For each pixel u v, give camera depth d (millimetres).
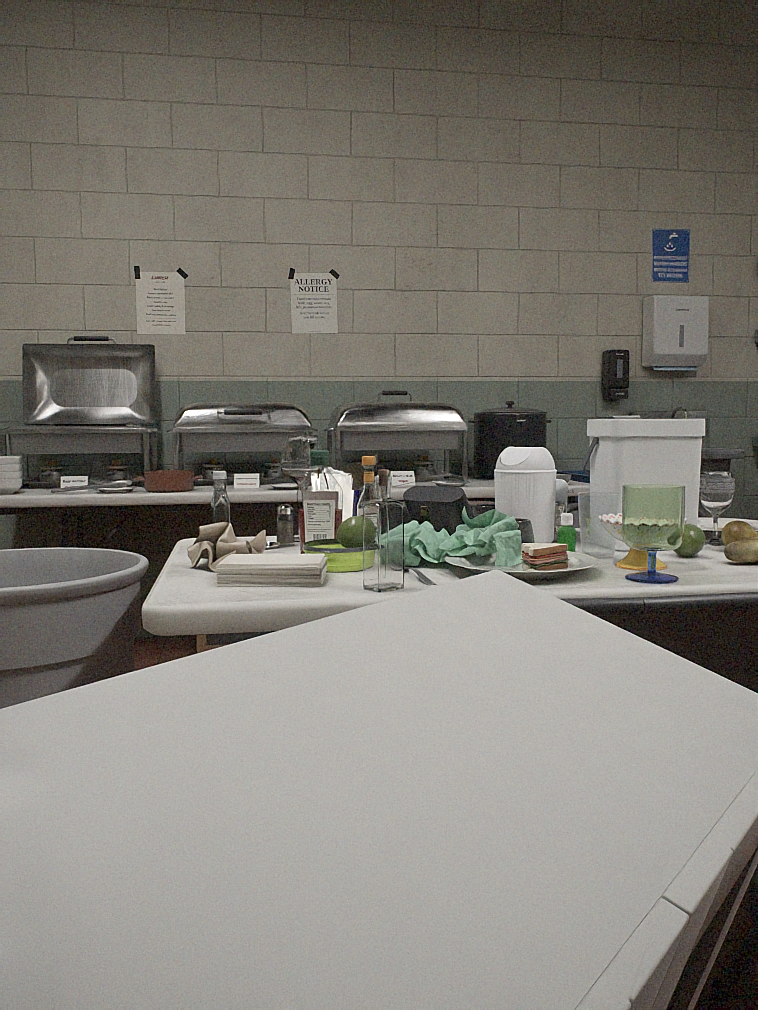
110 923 373
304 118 3968
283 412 3556
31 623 1583
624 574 1449
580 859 500
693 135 4267
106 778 463
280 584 1363
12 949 349
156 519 4017
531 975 406
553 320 4235
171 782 473
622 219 4247
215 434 3530
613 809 559
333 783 510
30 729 486
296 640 675
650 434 1682
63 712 509
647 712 711
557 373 4262
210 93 3894
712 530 1850
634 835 537
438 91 4053
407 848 470
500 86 4097
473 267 4151
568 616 881
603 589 1323
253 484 3485
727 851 543
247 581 1363
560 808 545
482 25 4059
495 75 4089
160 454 3995
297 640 676
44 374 3852
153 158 3880
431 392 4170
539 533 1784
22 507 3186
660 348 4198
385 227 4068
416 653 707
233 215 3955
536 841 506
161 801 456
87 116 3821
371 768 534
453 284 4142
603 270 4254
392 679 653
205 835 440
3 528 3914
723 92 4273
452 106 4069
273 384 4049
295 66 3942
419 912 426
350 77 3985
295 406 3585
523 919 440
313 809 482
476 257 4149
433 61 4038
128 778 467
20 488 3555
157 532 4023
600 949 434
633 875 498
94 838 419
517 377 4231
